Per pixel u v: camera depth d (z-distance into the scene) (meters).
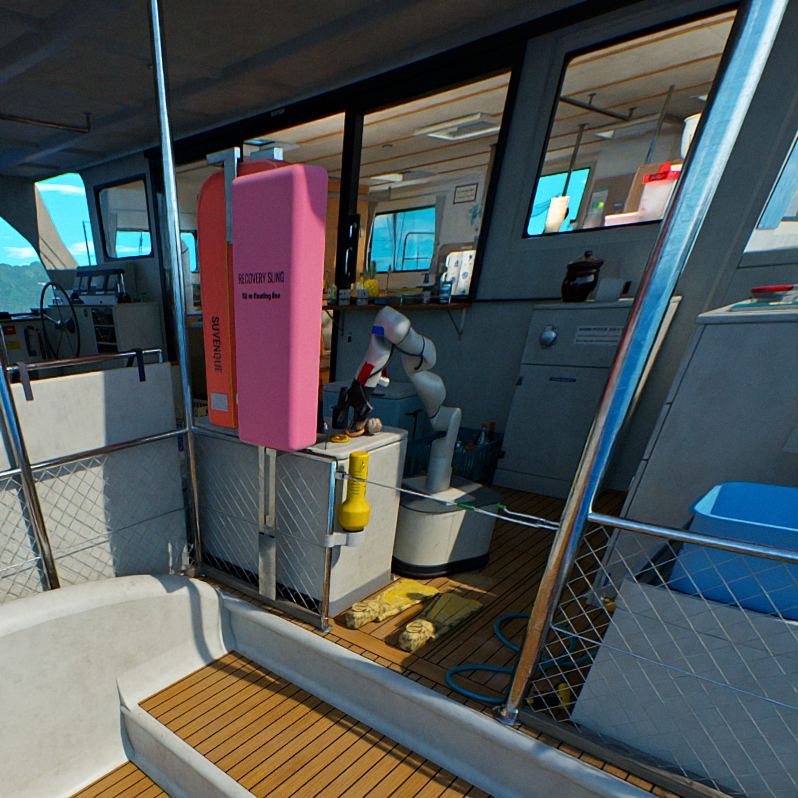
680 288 2.691
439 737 1.803
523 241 3.079
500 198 3.044
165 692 2.178
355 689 2.003
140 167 4.775
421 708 1.807
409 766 1.805
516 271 3.121
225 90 3.472
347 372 4.144
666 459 1.778
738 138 2.408
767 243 2.740
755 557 1.143
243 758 1.863
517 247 3.108
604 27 2.583
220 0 2.415
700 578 1.225
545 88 2.781
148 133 4.339
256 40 2.806
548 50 2.705
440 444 2.242
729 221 2.508
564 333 2.795
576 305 2.707
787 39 2.233
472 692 1.690
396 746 1.883
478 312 3.340
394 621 2.083
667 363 2.827
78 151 4.752
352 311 3.914
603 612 2.083
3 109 3.701
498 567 2.430
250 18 2.582
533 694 1.698
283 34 2.758
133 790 2.089
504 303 3.224
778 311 1.509
